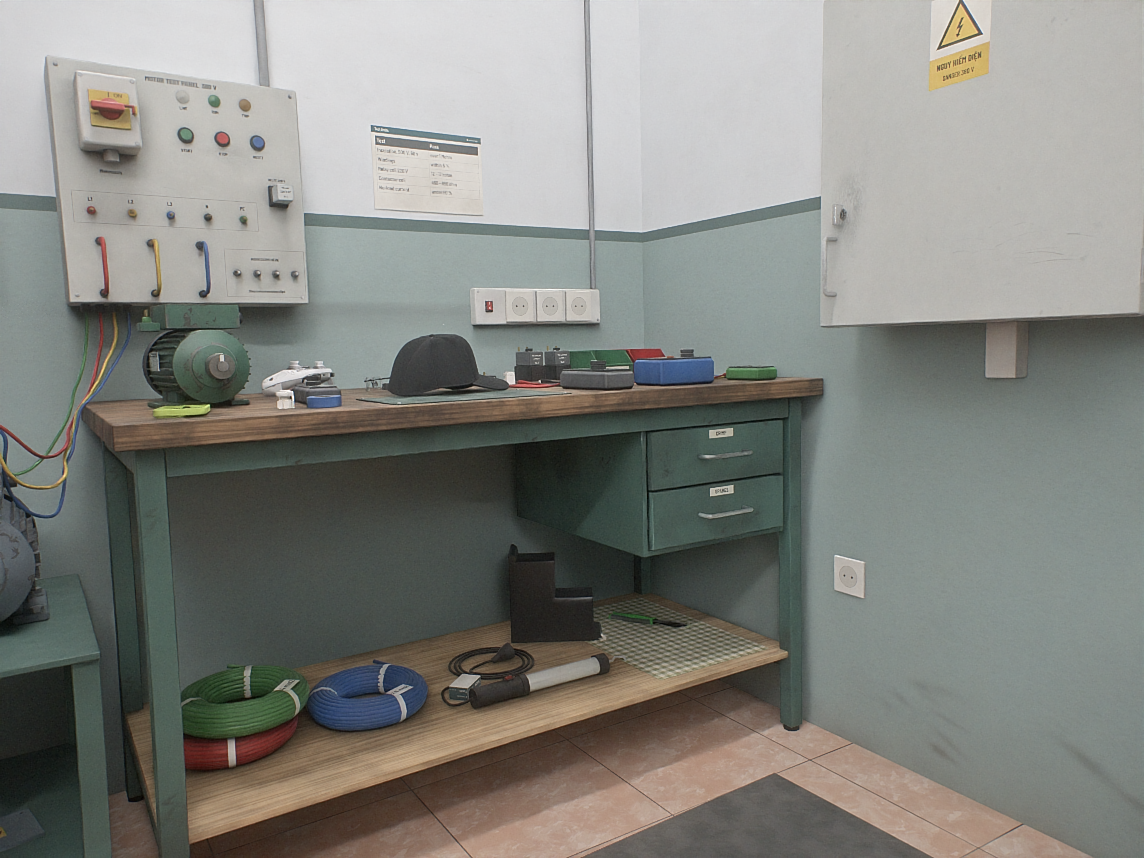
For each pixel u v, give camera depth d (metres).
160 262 1.766
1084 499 1.554
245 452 1.372
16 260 1.747
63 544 1.823
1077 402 1.552
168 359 1.508
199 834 1.383
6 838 1.424
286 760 1.607
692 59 2.331
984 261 1.479
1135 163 1.278
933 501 1.808
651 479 1.820
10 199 1.736
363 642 2.189
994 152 1.452
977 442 1.716
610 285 2.521
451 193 2.231
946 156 1.524
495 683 1.823
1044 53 1.375
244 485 2.007
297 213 1.903
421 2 2.158
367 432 1.477
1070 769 1.616
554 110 2.381
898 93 1.596
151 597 1.311
